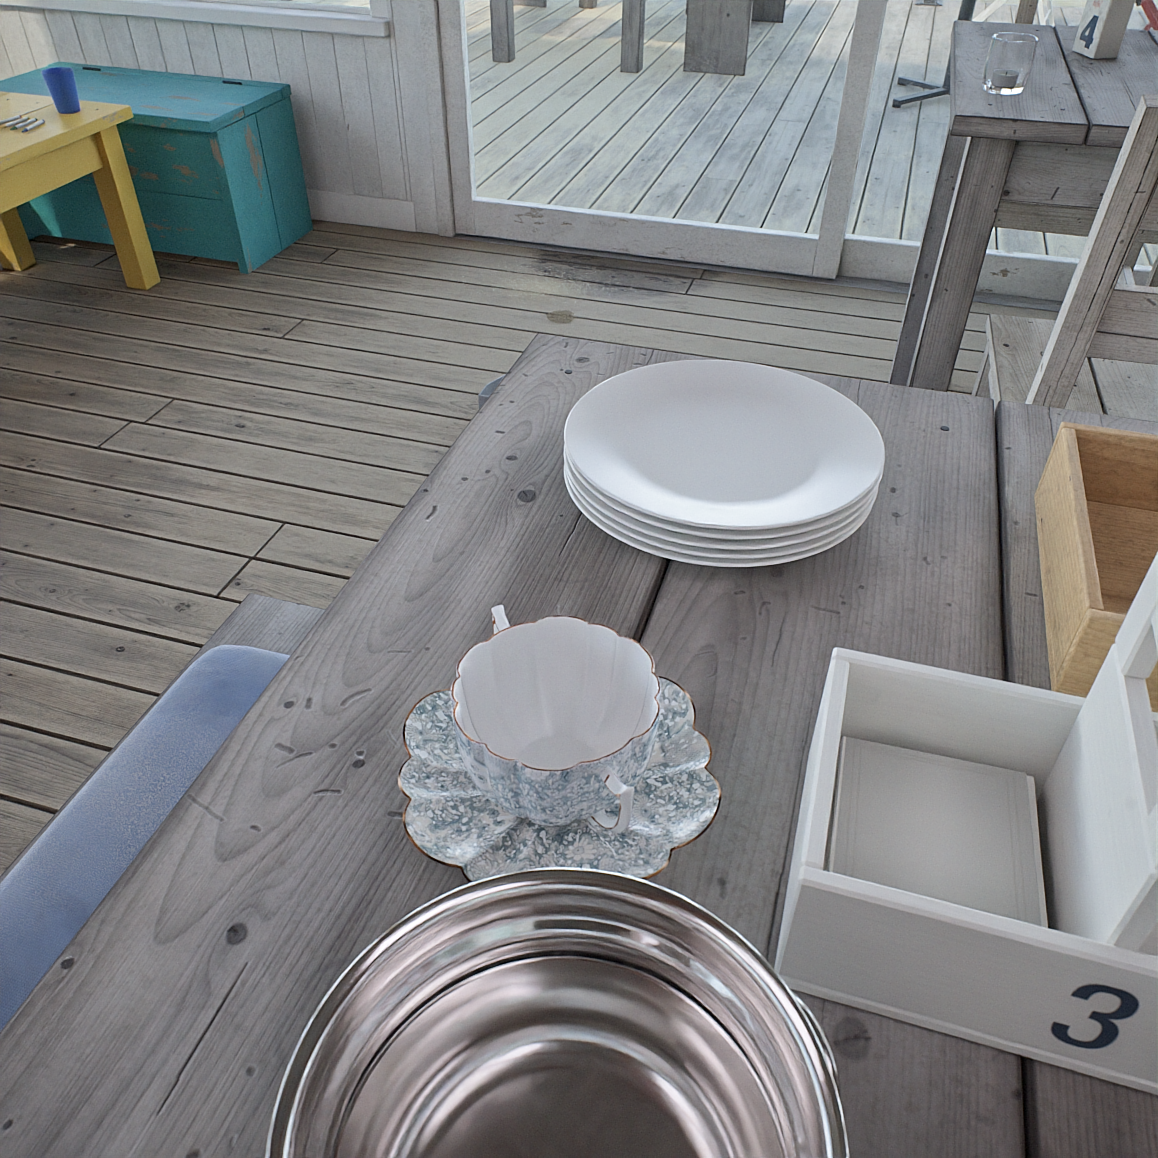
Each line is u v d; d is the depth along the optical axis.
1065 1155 0.358
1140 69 1.622
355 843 0.457
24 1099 0.370
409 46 2.773
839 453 0.644
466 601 0.589
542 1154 0.347
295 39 2.858
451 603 0.588
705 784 0.462
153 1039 0.387
